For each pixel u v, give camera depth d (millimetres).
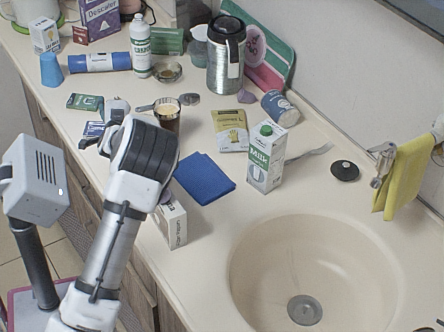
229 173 1589
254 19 1839
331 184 1575
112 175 960
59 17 2079
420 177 1366
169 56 1982
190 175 1560
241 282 1490
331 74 1629
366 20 1434
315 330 1434
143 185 948
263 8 1797
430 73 1321
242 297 1474
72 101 1760
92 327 923
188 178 1552
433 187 1447
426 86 1345
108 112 1454
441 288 1347
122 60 1871
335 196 1544
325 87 1675
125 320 2183
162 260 1371
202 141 1678
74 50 1984
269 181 1507
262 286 1516
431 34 936
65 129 1690
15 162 1009
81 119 1726
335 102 1660
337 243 1549
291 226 1541
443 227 1439
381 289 1454
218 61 1746
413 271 1379
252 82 1895
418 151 1287
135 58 1828
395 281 1382
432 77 1320
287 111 1685
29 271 1177
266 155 1440
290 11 1685
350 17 1479
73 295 925
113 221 948
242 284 1491
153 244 1404
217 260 1378
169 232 1342
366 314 1460
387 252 1425
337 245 1552
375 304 1456
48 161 1038
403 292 1337
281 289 1514
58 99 1789
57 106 1764
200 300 1297
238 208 1499
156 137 952
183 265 1363
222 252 1395
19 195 951
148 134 947
